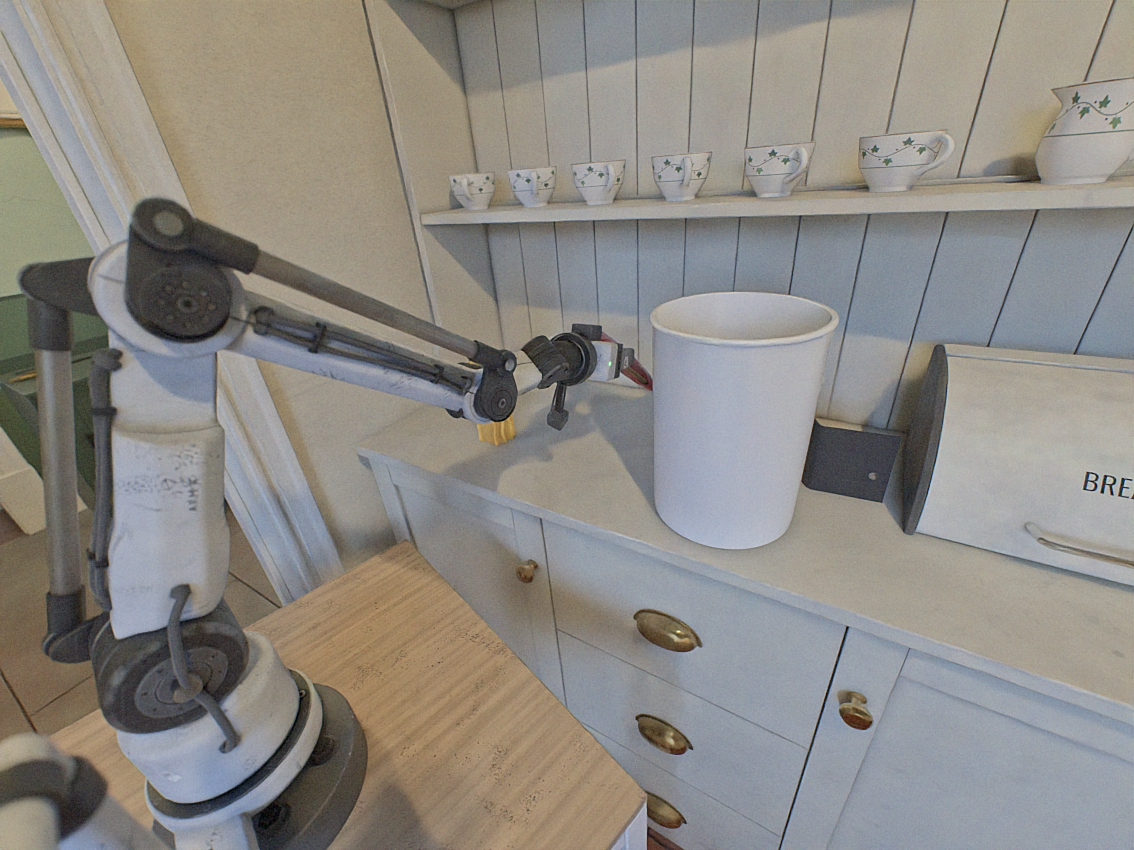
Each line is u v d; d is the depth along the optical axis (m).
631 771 0.916
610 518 0.644
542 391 1.037
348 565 0.967
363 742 0.454
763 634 0.578
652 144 0.784
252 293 0.304
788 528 0.601
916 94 0.597
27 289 0.274
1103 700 0.396
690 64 0.707
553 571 0.751
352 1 0.766
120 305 0.250
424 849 0.390
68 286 0.279
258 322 0.300
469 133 0.946
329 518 0.909
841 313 0.750
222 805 0.341
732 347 0.449
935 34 0.567
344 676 0.534
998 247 0.621
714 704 0.692
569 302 1.007
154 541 0.289
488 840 0.392
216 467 0.311
